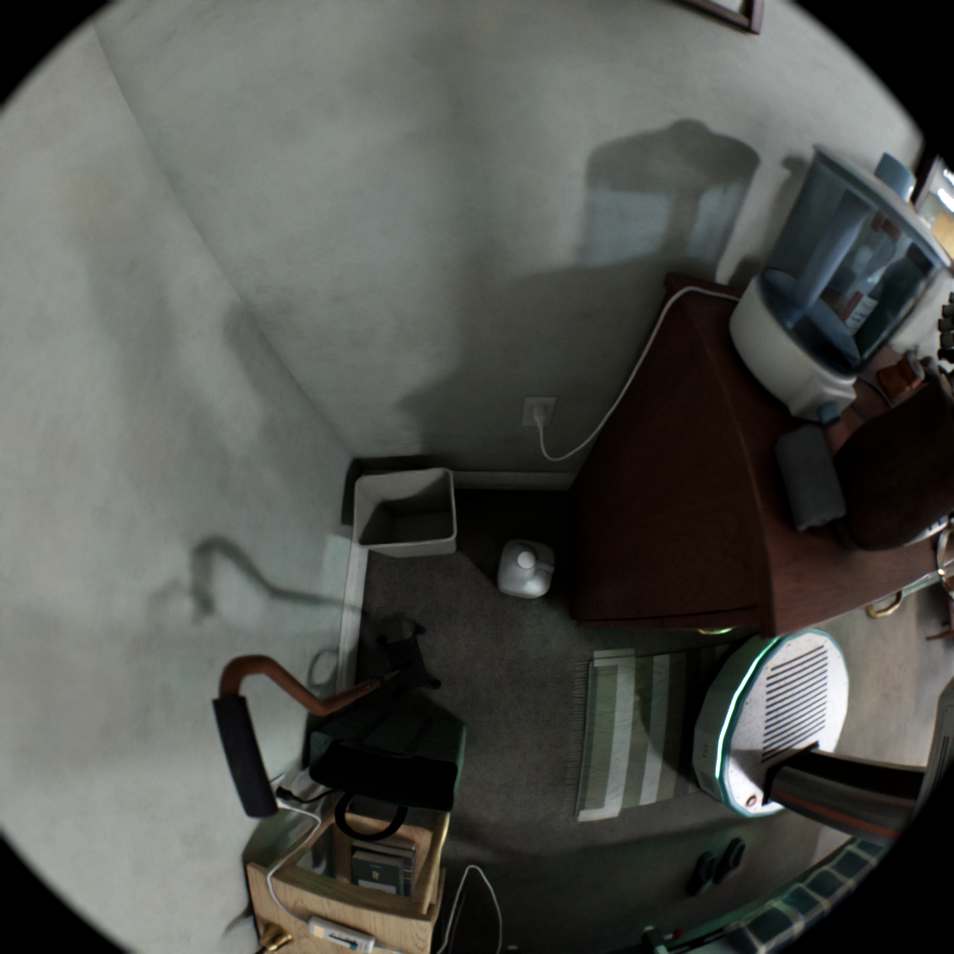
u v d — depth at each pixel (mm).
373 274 451
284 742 551
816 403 214
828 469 177
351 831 430
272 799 188
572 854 608
